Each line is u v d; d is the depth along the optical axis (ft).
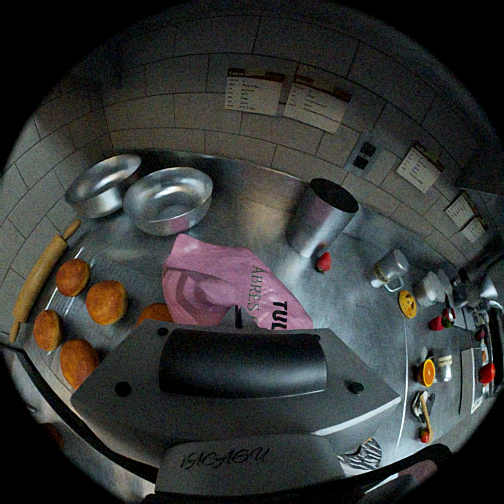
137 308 0.849
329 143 1.007
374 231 1.447
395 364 0.927
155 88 0.754
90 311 0.587
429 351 1.018
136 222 0.876
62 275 0.592
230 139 1.160
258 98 0.822
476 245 0.985
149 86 0.727
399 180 1.014
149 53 0.445
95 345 0.646
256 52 0.536
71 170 0.853
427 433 0.473
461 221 0.917
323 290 1.180
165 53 0.486
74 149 0.766
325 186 1.135
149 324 0.258
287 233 1.377
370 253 1.537
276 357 0.175
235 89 0.780
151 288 0.938
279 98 0.799
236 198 1.558
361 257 1.468
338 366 0.208
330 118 0.828
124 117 0.956
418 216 1.184
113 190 0.913
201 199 1.340
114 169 1.245
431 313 1.287
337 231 1.041
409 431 0.578
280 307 0.915
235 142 1.178
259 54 0.549
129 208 0.982
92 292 0.627
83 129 0.737
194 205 1.351
